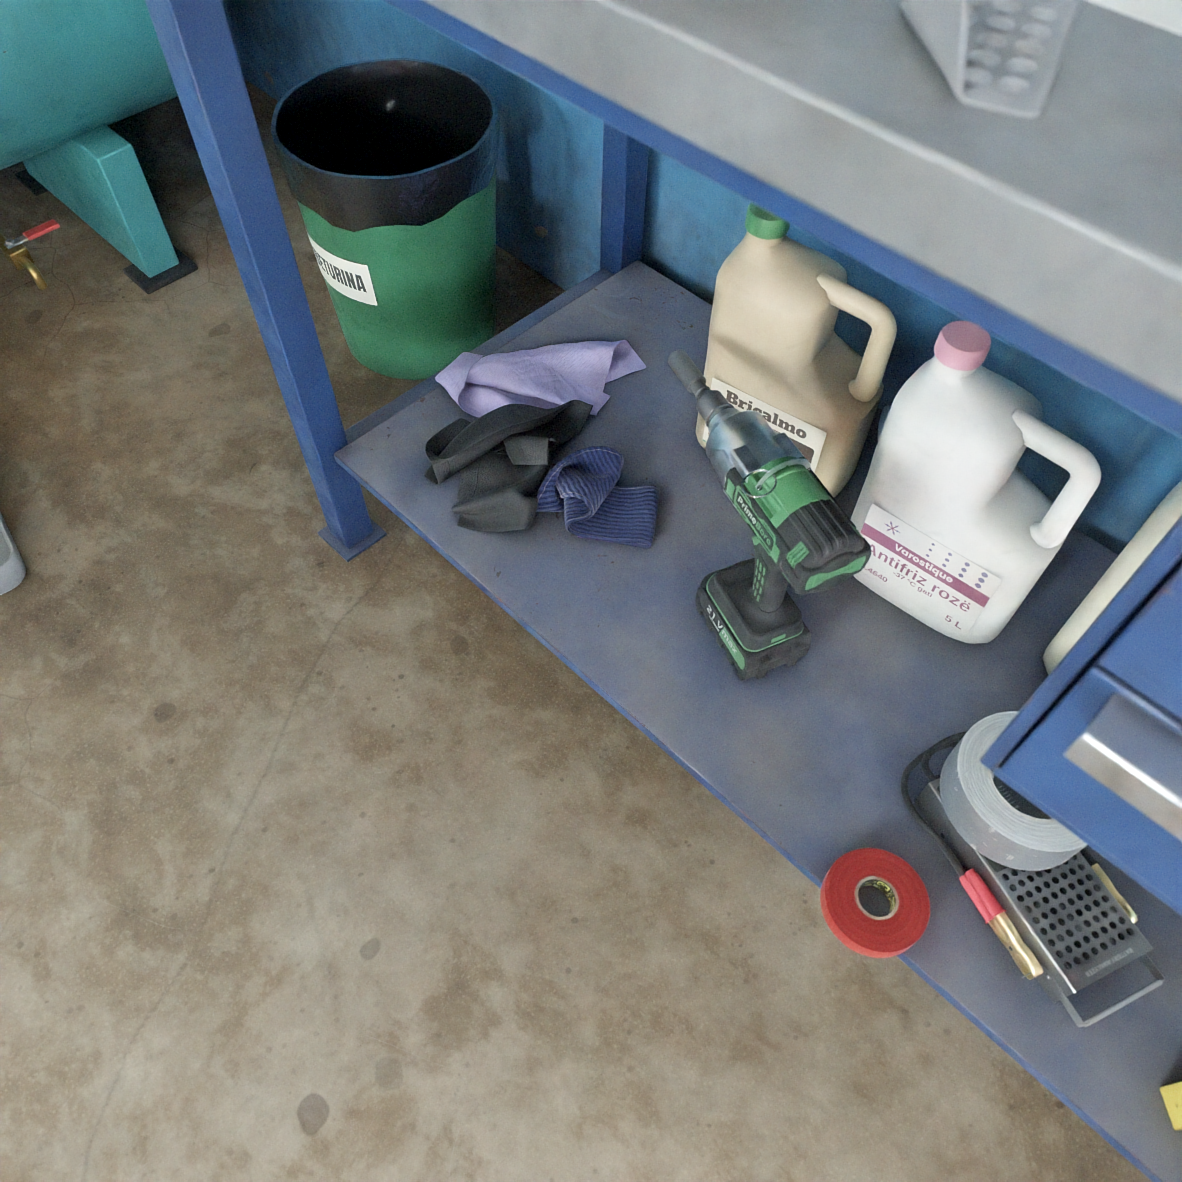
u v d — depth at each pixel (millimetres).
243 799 1109
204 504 1361
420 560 1308
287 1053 957
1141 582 409
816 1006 987
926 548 951
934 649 1017
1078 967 791
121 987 991
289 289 974
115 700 1181
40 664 1209
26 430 1439
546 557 1082
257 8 1818
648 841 1086
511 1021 976
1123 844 510
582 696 1191
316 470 1192
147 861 1067
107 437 1433
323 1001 985
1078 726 481
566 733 1162
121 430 1441
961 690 989
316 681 1199
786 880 1062
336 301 1438
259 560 1305
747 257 959
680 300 1340
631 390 1236
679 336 1297
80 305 1603
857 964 1011
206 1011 979
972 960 836
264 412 1466
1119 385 363
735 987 997
